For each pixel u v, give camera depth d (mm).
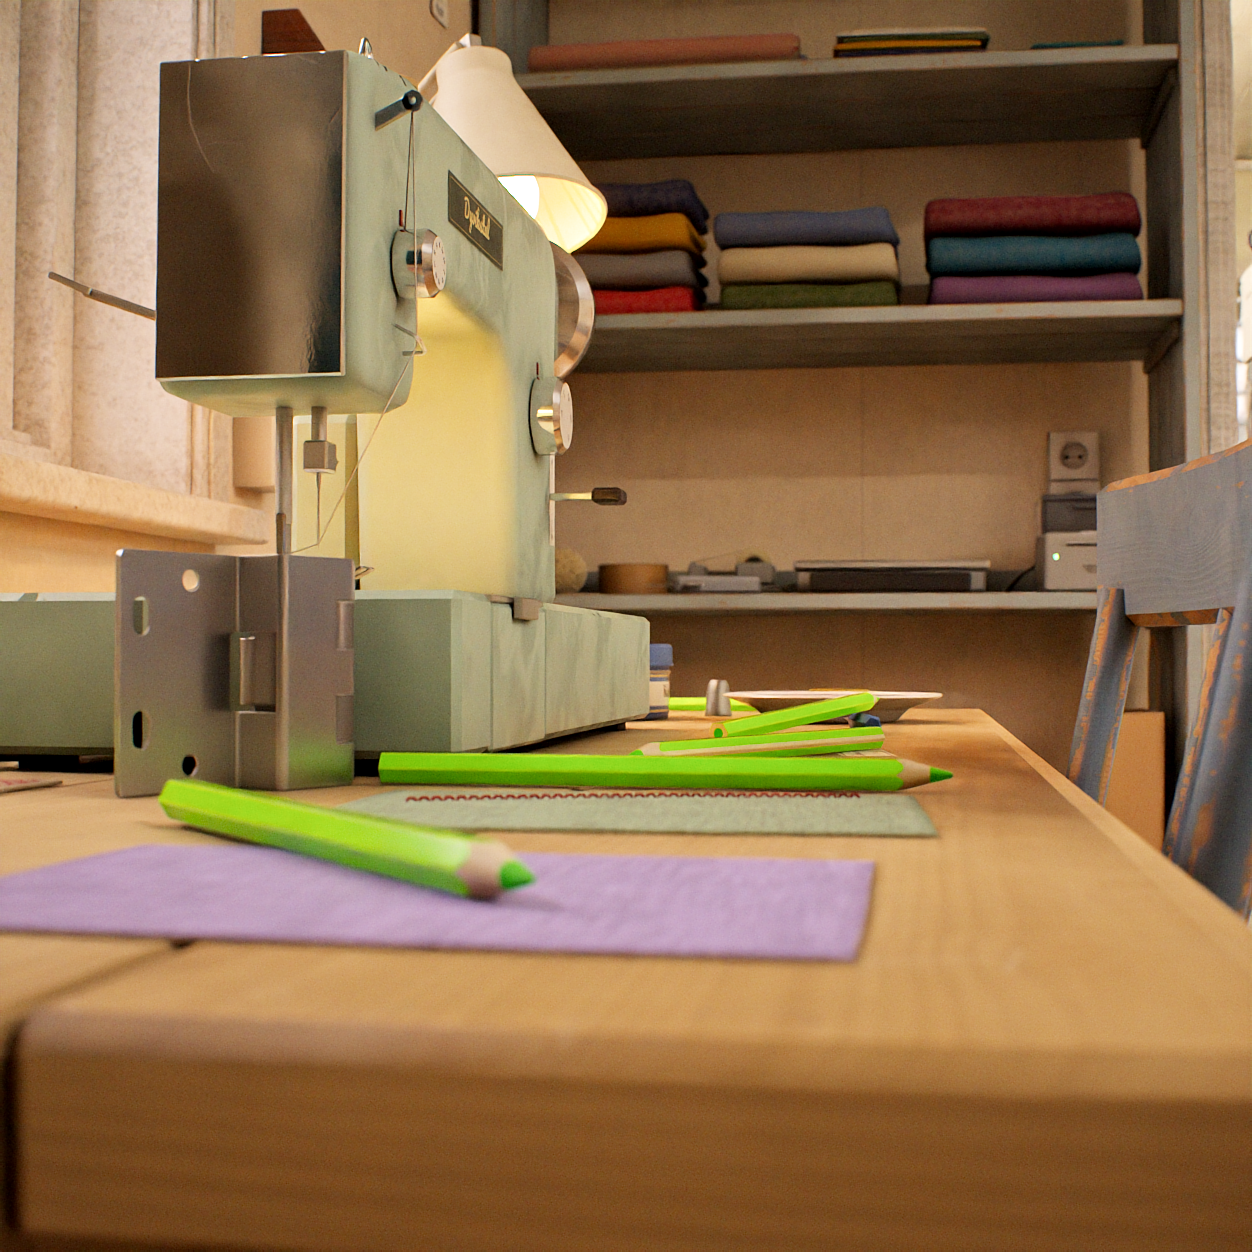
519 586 887
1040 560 2259
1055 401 2543
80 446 1433
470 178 786
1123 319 2192
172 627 511
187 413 1420
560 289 989
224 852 350
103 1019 197
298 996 208
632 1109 184
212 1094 191
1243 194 5710
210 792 390
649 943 240
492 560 878
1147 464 2520
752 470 2611
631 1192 184
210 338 638
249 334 636
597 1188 184
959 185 2570
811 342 2367
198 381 646
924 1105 179
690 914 267
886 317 2219
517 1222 186
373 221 645
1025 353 2444
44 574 1185
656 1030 189
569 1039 188
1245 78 4894
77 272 1437
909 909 280
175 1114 192
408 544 885
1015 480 2550
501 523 878
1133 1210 176
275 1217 190
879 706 1052
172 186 641
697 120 2437
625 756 536
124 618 495
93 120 1437
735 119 2432
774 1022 193
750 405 2613
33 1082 195
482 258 808
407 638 582
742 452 2614
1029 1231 177
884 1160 180
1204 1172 175
